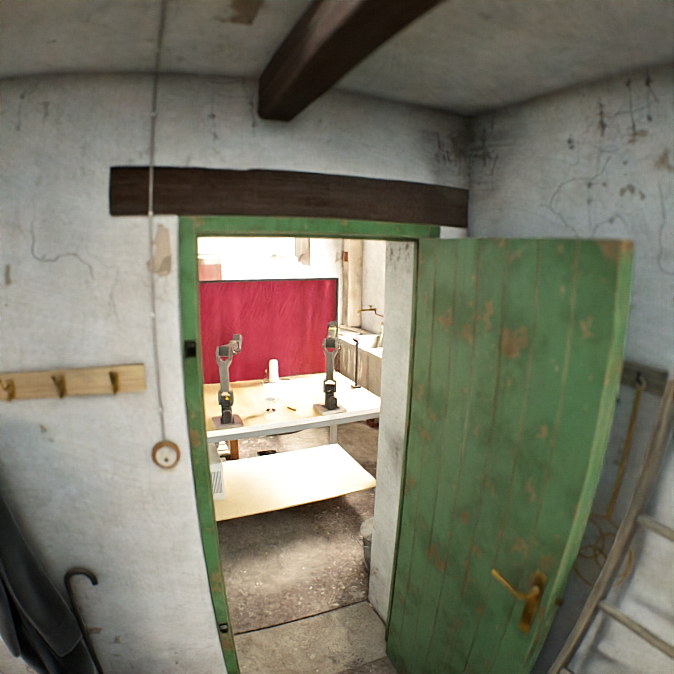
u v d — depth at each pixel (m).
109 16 0.655
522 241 0.915
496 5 0.643
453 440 1.221
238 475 3.021
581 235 1.023
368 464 3.721
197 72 1.006
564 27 0.673
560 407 0.832
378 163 1.277
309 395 2.946
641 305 0.873
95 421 1.078
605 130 0.902
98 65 0.871
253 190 1.143
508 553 0.973
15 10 0.526
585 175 0.985
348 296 5.839
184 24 0.746
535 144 1.129
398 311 1.703
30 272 0.943
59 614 1.010
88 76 0.901
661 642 0.639
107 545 1.141
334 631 1.876
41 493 1.036
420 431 1.408
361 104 1.219
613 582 0.835
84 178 0.958
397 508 1.786
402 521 1.549
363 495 3.212
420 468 1.413
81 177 0.954
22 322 0.955
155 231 1.058
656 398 0.841
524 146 1.170
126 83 0.947
